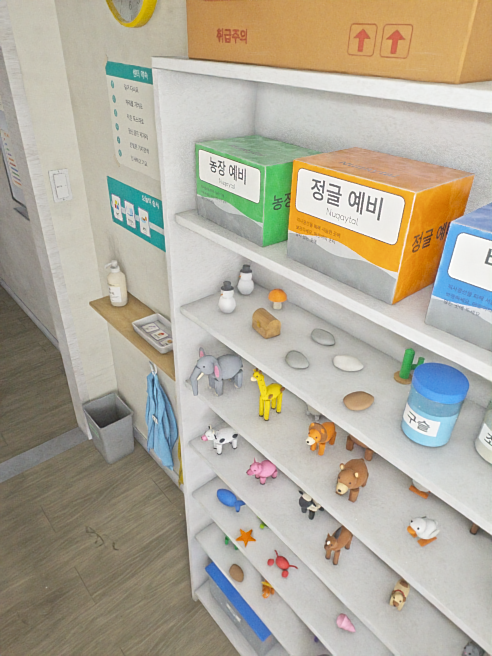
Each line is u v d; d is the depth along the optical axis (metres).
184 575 1.843
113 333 2.188
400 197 0.589
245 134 0.994
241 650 1.555
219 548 1.516
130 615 1.714
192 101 0.881
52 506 2.093
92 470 2.267
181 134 0.895
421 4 0.476
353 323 0.977
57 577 1.825
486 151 0.668
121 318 1.709
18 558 1.887
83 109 1.640
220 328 1.003
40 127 1.667
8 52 1.506
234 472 1.227
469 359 0.559
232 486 1.193
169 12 1.119
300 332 0.996
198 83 0.874
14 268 3.307
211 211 0.913
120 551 1.921
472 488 0.664
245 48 0.664
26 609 1.723
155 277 1.655
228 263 1.123
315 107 0.866
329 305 1.013
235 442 1.280
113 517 2.053
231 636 1.591
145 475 2.249
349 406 0.791
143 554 1.912
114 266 1.718
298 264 0.765
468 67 0.480
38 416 2.570
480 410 0.802
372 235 0.640
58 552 1.912
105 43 1.384
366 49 0.535
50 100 1.651
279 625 1.324
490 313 0.549
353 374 0.878
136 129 1.412
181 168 0.927
